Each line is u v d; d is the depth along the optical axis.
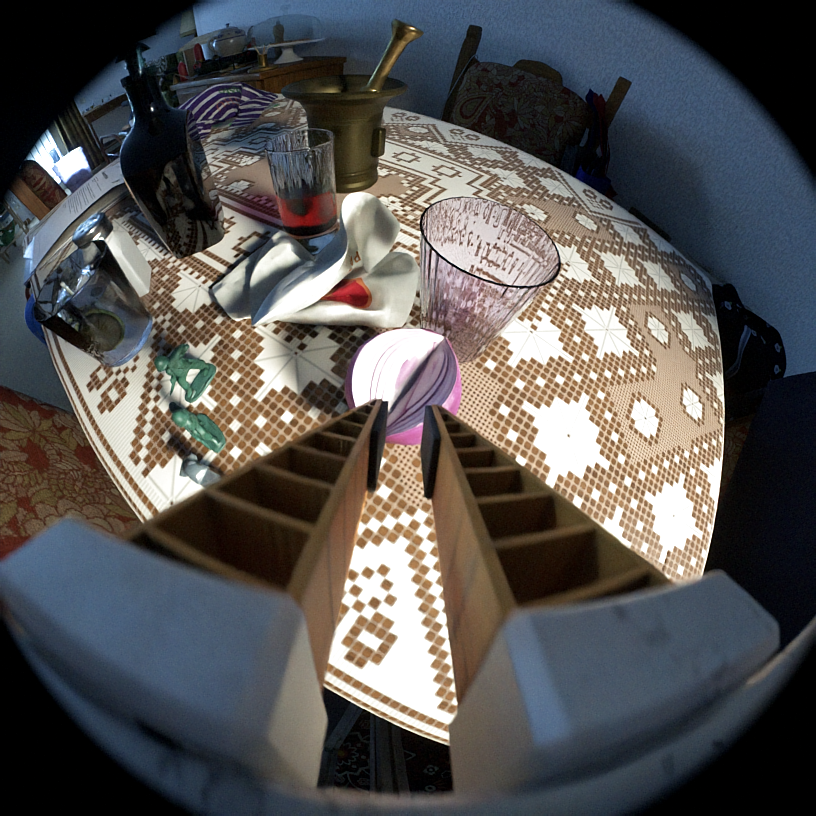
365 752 0.575
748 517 0.264
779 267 0.448
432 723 0.135
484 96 0.533
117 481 0.163
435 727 0.131
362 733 0.607
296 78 0.612
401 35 0.142
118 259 0.173
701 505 0.217
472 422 0.218
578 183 0.416
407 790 0.193
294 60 0.590
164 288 0.230
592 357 0.258
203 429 0.168
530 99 0.487
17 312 0.921
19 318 0.910
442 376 0.166
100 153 1.574
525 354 0.246
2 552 0.057
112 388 0.185
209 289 0.234
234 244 0.258
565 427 0.225
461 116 0.611
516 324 0.257
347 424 0.067
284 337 0.224
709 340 0.310
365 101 0.194
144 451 0.172
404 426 0.160
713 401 0.265
